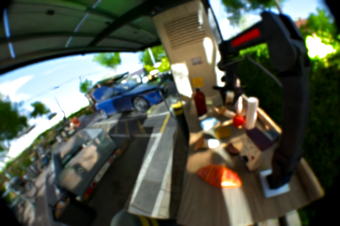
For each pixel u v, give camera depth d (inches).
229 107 23.31
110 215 22.34
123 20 47.58
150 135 80.23
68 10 18.76
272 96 31.03
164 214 22.90
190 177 11.46
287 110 3.61
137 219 6.51
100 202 28.76
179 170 42.13
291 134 3.18
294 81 2.61
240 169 9.07
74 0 14.35
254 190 5.59
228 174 8.24
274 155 4.81
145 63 603.85
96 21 42.98
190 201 8.11
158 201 29.02
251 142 7.59
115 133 105.43
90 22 40.22
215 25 39.10
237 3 193.07
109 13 40.86
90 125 188.28
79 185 24.50
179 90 44.03
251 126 13.42
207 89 39.82
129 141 80.37
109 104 151.81
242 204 5.04
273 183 4.07
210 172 9.49
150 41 150.14
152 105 141.46
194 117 25.86
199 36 30.01
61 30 27.81
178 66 38.51
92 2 24.34
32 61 23.40
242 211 4.33
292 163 2.65
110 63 596.93
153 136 77.54
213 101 29.86
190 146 17.26
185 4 24.27
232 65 11.10
